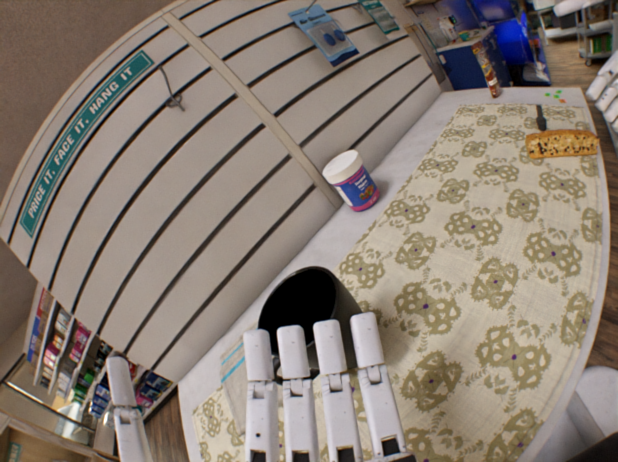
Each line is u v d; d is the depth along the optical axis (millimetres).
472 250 217
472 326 167
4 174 487
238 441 214
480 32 1020
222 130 338
